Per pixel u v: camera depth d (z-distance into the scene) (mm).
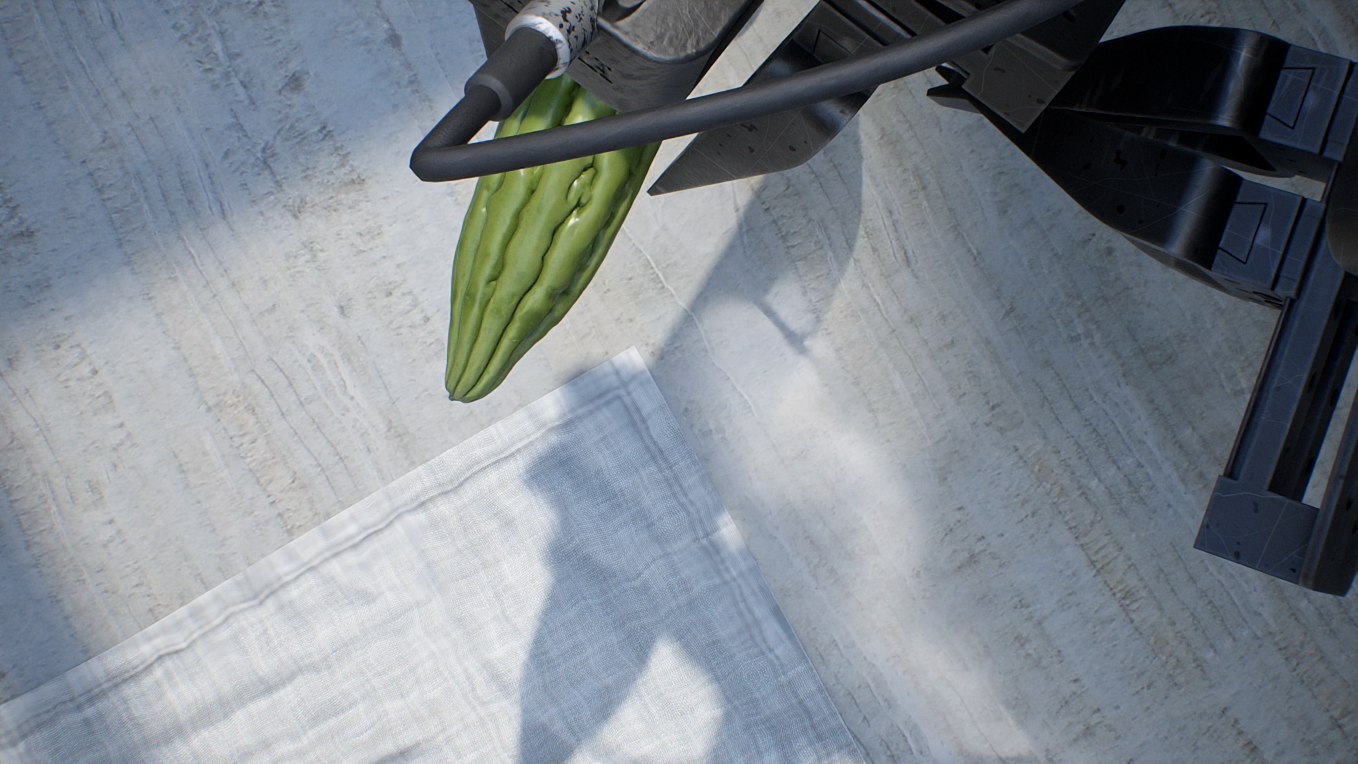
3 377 704
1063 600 701
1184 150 513
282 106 707
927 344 704
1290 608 701
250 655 699
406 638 700
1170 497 702
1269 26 708
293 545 701
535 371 704
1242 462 474
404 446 703
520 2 386
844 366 704
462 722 699
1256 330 705
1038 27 454
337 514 701
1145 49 487
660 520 701
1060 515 702
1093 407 704
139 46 708
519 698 699
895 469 703
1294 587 701
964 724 700
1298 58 475
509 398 703
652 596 700
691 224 706
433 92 707
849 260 705
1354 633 701
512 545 701
